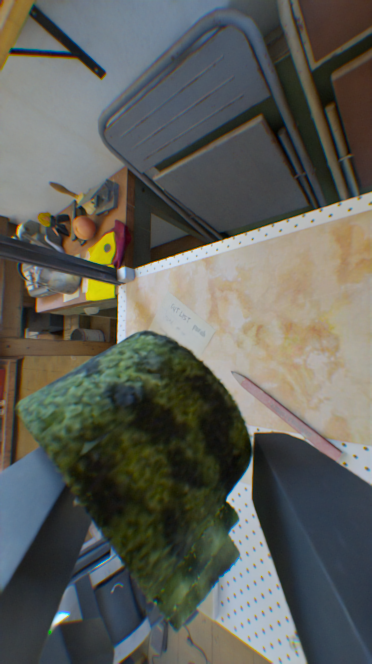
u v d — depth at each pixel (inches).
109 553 21.16
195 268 19.07
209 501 2.97
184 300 19.50
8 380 118.80
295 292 14.51
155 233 56.65
